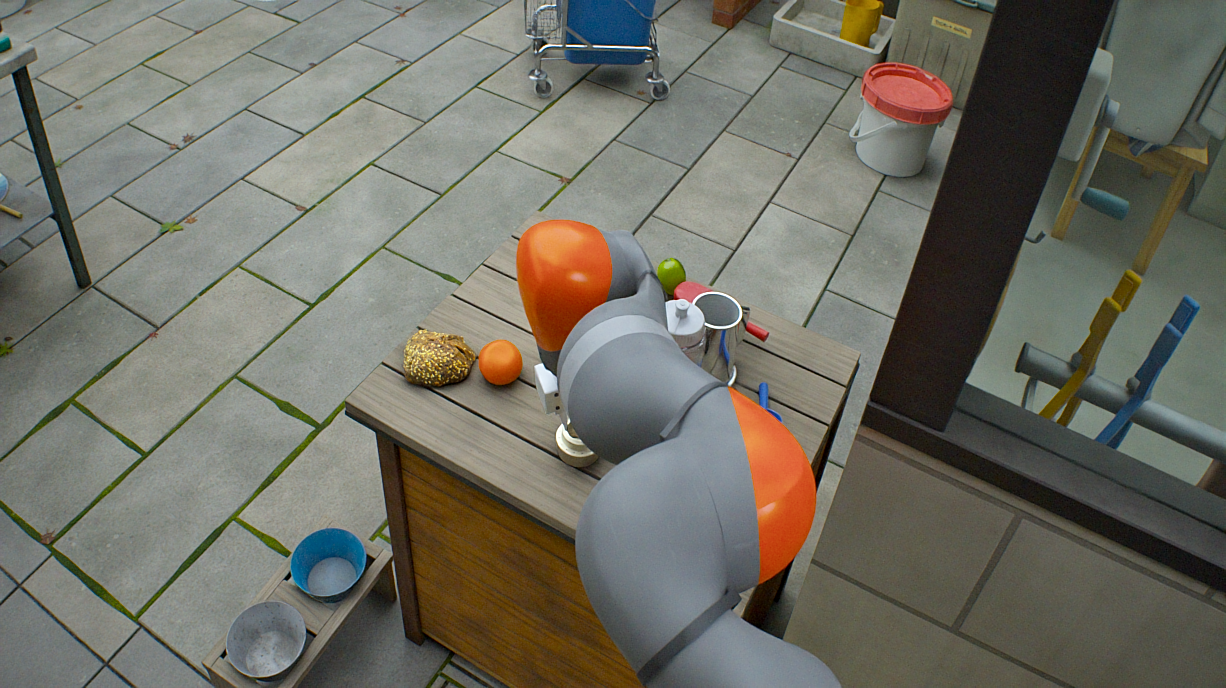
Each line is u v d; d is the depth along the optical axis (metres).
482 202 2.876
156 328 2.364
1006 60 0.663
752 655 0.706
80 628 1.737
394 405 1.397
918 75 3.229
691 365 0.893
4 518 1.891
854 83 3.697
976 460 0.866
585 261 1.056
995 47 0.662
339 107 3.205
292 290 2.510
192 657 1.730
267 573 1.885
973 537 0.924
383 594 1.866
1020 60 0.658
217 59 3.391
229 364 2.293
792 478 0.773
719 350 1.426
